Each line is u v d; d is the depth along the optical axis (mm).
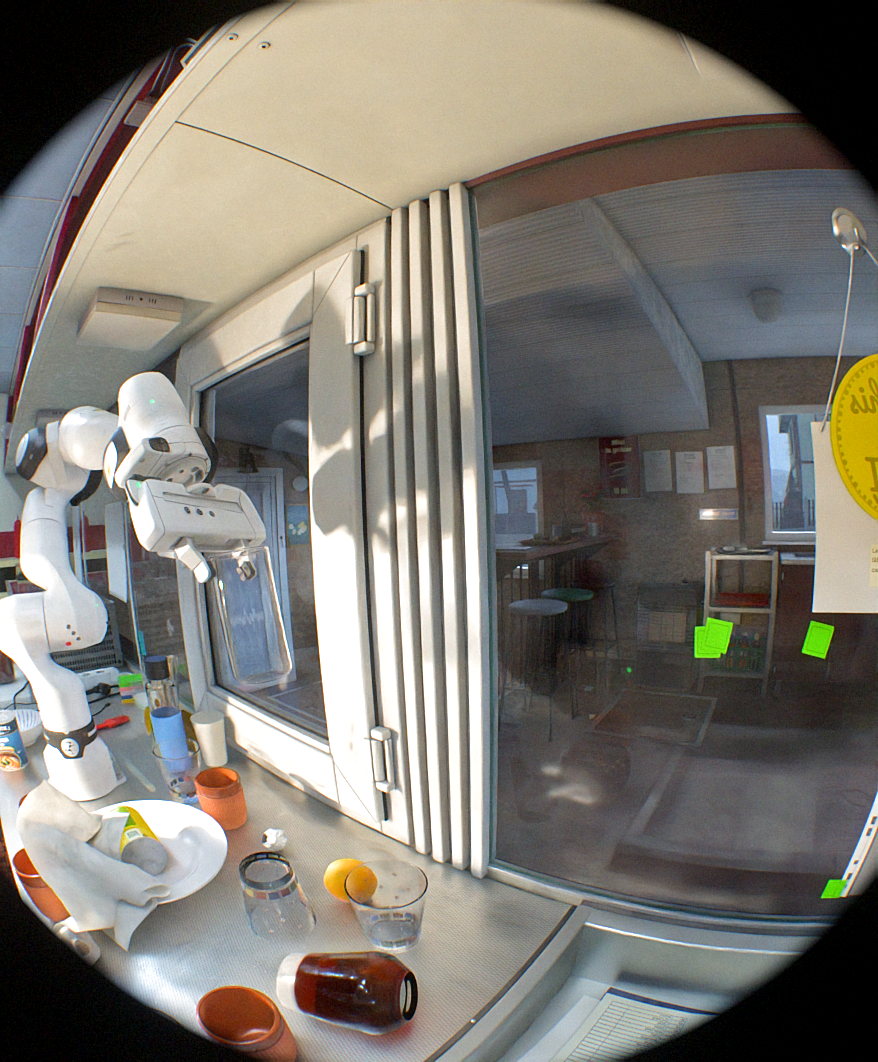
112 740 909
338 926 463
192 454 533
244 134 375
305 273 715
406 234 592
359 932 455
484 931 456
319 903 506
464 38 265
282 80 300
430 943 438
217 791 641
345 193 537
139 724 1024
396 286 593
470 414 536
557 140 425
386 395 620
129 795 699
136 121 686
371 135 417
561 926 391
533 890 532
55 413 1330
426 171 500
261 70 278
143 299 715
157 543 447
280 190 507
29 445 685
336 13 219
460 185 519
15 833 461
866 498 294
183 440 531
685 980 301
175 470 522
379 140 429
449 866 600
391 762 645
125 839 472
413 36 261
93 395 1283
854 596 305
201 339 950
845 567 311
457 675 571
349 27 240
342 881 498
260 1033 257
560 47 267
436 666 593
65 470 757
